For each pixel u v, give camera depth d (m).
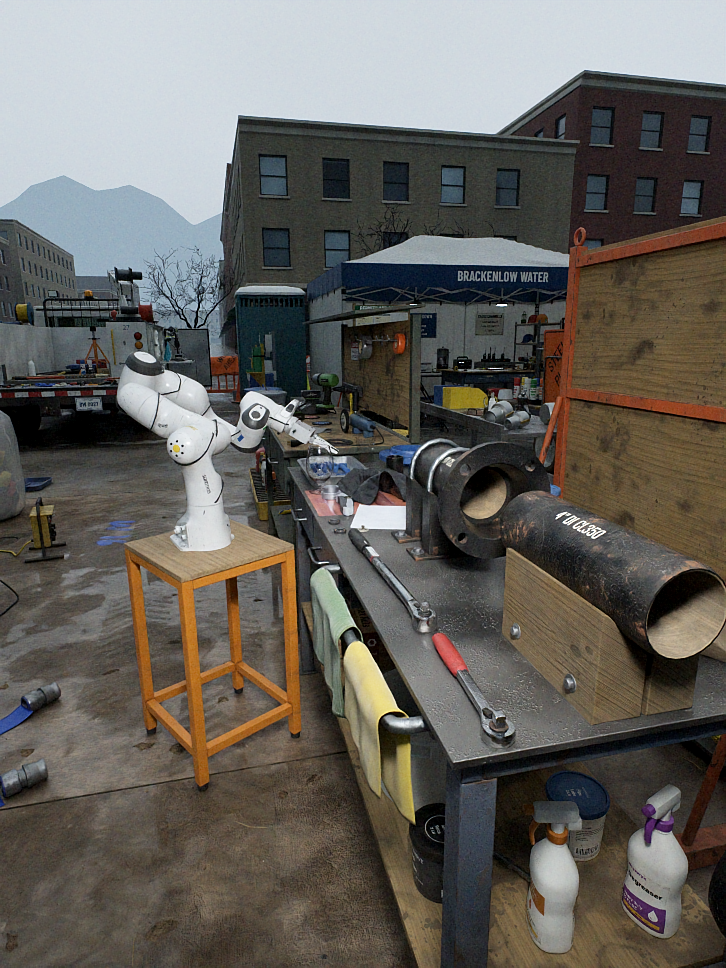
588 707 0.747
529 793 1.353
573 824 0.975
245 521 4.497
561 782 1.226
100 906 1.436
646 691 0.756
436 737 0.732
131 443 8.021
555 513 0.877
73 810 1.732
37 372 9.212
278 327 10.418
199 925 1.387
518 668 0.873
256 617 2.932
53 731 2.085
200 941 1.350
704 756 1.930
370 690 0.852
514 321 11.718
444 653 0.883
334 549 1.377
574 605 0.763
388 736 0.896
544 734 0.727
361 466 2.096
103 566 3.620
